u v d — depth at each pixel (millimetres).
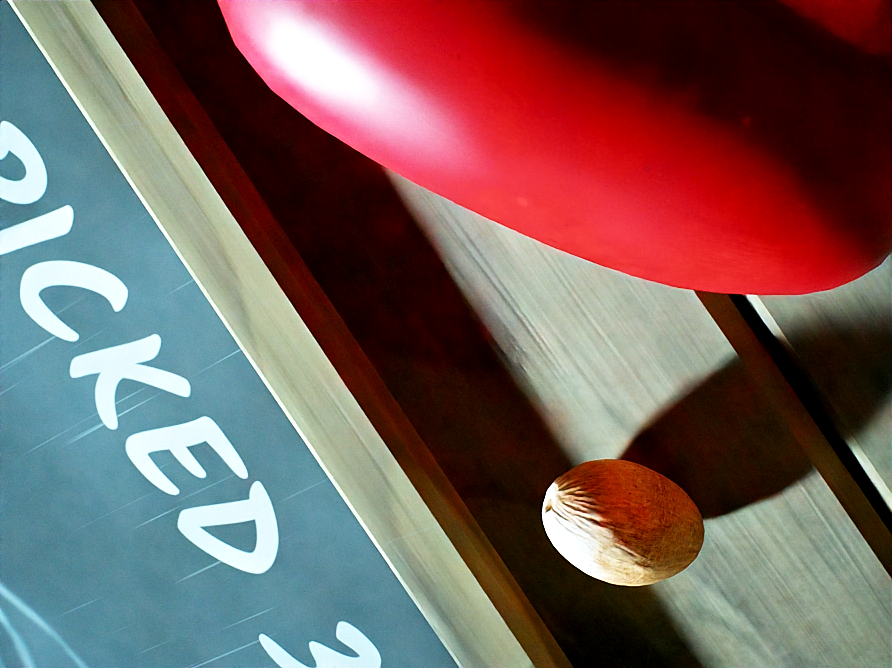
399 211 267
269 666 306
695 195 178
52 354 291
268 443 285
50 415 297
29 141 273
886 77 175
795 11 171
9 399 298
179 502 296
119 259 278
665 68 173
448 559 281
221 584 301
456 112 176
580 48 172
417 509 279
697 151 176
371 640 296
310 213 272
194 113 265
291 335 272
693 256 185
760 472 268
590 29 171
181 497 296
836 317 252
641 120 174
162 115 262
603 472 261
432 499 278
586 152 176
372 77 177
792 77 174
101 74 262
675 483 273
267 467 287
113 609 312
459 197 189
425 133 180
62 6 259
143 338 283
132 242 276
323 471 284
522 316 268
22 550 313
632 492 258
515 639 284
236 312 273
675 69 173
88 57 261
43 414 297
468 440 281
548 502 266
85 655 319
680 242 183
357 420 275
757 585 277
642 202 179
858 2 170
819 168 177
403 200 266
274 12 179
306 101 187
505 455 280
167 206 269
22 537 311
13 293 288
